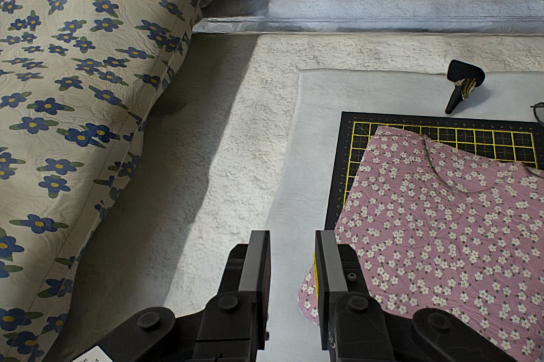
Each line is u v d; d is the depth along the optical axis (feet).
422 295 1.300
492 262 1.313
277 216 1.636
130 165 1.679
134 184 1.880
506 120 1.696
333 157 1.752
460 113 1.767
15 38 1.802
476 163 1.572
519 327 1.196
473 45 2.003
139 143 1.730
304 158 1.772
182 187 1.820
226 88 2.132
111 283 1.626
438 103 1.816
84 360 0.238
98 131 1.484
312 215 1.614
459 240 1.383
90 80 1.579
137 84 1.666
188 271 1.595
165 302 1.540
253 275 0.333
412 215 1.450
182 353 0.266
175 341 0.275
